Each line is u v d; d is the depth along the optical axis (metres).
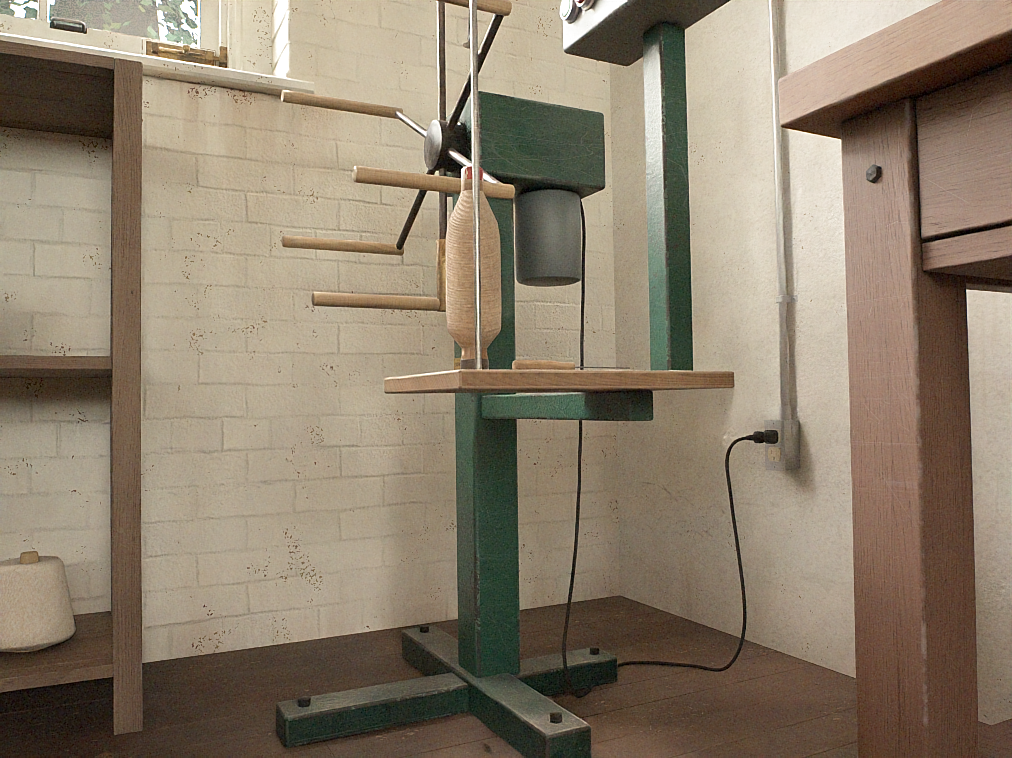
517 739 1.250
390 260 2.002
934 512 0.696
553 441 2.194
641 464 2.184
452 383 0.816
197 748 1.279
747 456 1.825
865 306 0.740
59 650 1.410
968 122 0.656
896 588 0.710
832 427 1.611
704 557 1.954
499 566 1.449
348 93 1.968
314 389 1.905
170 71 1.746
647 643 1.814
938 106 0.680
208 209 1.811
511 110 1.443
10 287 1.630
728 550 1.879
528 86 2.199
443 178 1.190
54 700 1.495
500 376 0.822
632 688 1.529
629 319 2.235
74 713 1.431
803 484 1.678
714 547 1.923
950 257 0.675
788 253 1.716
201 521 1.780
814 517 1.652
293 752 1.262
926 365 0.698
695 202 1.986
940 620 0.695
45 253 1.661
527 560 2.144
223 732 1.343
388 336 1.992
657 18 0.994
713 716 1.383
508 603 1.455
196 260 1.795
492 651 1.437
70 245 1.682
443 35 1.478
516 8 2.191
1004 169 0.629
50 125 1.632
